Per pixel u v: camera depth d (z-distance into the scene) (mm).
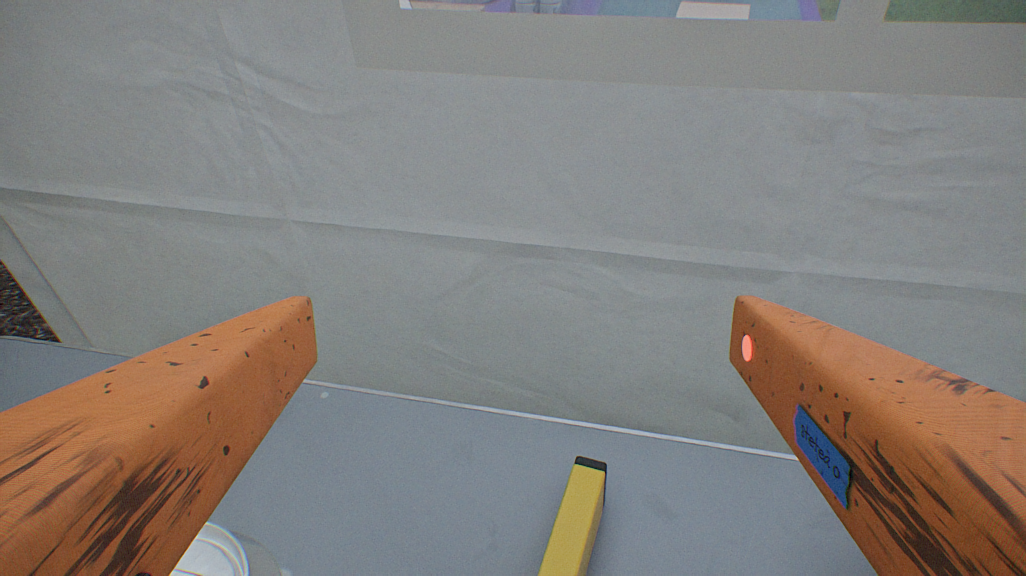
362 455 421
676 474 401
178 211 571
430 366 635
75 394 92
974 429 81
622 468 406
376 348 636
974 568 70
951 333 478
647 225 471
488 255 525
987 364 489
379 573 361
